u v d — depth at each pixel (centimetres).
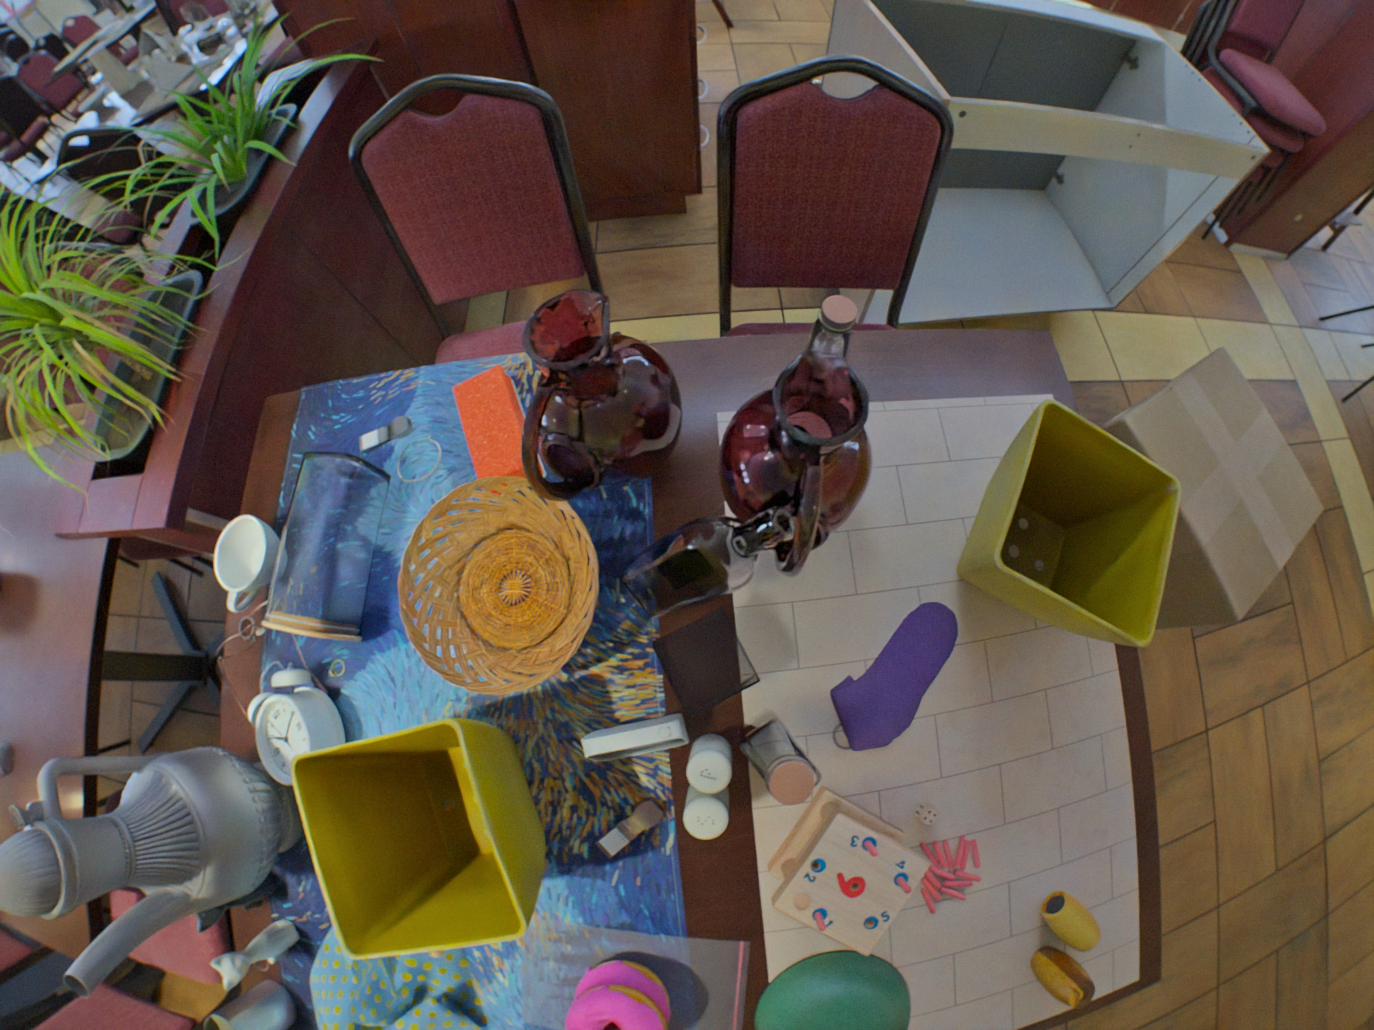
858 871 37.6
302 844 42.7
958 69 112.2
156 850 25.5
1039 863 44.4
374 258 98.3
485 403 57.1
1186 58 132.7
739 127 68.9
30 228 31.7
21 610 48.2
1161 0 225.7
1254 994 80.6
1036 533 57.2
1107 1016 85.0
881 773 48.6
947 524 57.8
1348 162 119.8
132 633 115.0
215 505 55.8
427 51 98.1
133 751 101.6
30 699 43.4
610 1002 33.9
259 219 61.8
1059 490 53.6
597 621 53.7
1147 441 87.5
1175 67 91.1
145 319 55.4
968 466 60.3
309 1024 34.2
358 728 48.3
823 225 83.9
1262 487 84.4
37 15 221.9
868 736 48.6
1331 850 94.4
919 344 66.0
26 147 176.0
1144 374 153.6
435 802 45.9
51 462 58.1
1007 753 49.0
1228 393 92.1
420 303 120.2
